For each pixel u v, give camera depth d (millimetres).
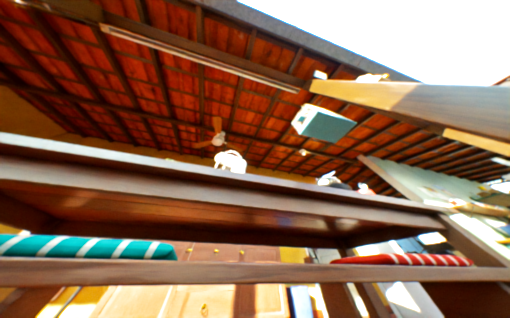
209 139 3087
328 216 509
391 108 563
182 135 2998
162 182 422
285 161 3545
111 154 396
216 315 1207
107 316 1054
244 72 1499
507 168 3355
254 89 1987
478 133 343
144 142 3331
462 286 442
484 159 3120
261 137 2892
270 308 1340
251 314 1273
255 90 1988
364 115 2251
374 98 654
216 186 469
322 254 3005
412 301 1261
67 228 739
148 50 1608
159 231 846
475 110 357
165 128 2836
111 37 1519
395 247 1564
